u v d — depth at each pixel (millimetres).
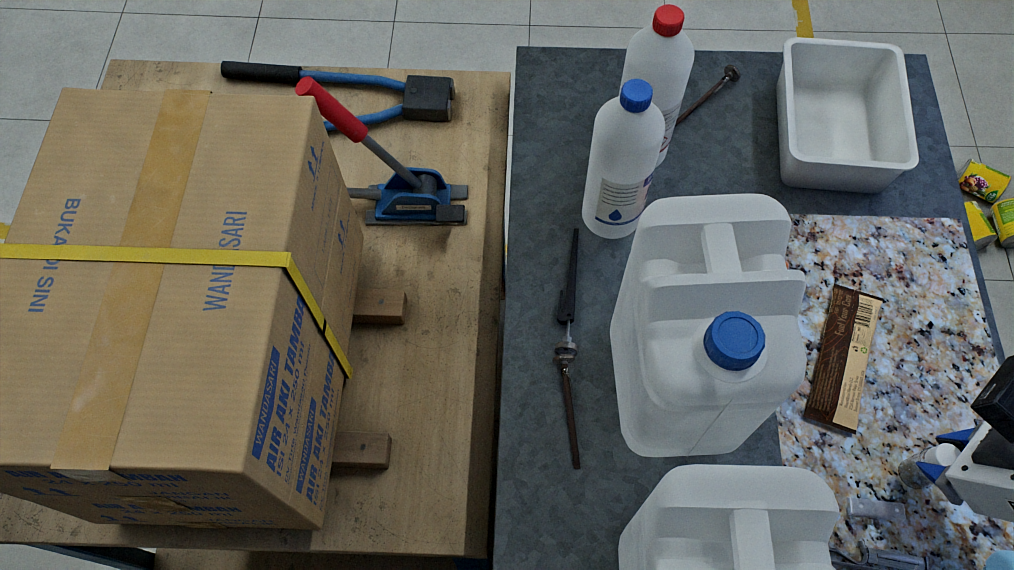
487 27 2283
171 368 692
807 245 1036
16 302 722
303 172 797
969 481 755
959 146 2087
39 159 793
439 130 1224
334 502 968
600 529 875
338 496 971
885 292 1005
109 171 786
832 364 944
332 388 943
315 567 1446
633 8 2315
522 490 895
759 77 1166
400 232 1141
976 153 2076
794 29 2275
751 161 1099
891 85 1082
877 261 1025
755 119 1131
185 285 729
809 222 1052
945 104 2149
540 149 1109
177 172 785
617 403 941
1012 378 668
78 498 780
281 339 741
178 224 759
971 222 1900
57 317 715
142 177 783
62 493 756
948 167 1093
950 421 929
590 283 1013
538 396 945
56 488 733
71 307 719
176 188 777
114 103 825
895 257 1028
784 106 1084
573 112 1138
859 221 1053
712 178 1086
